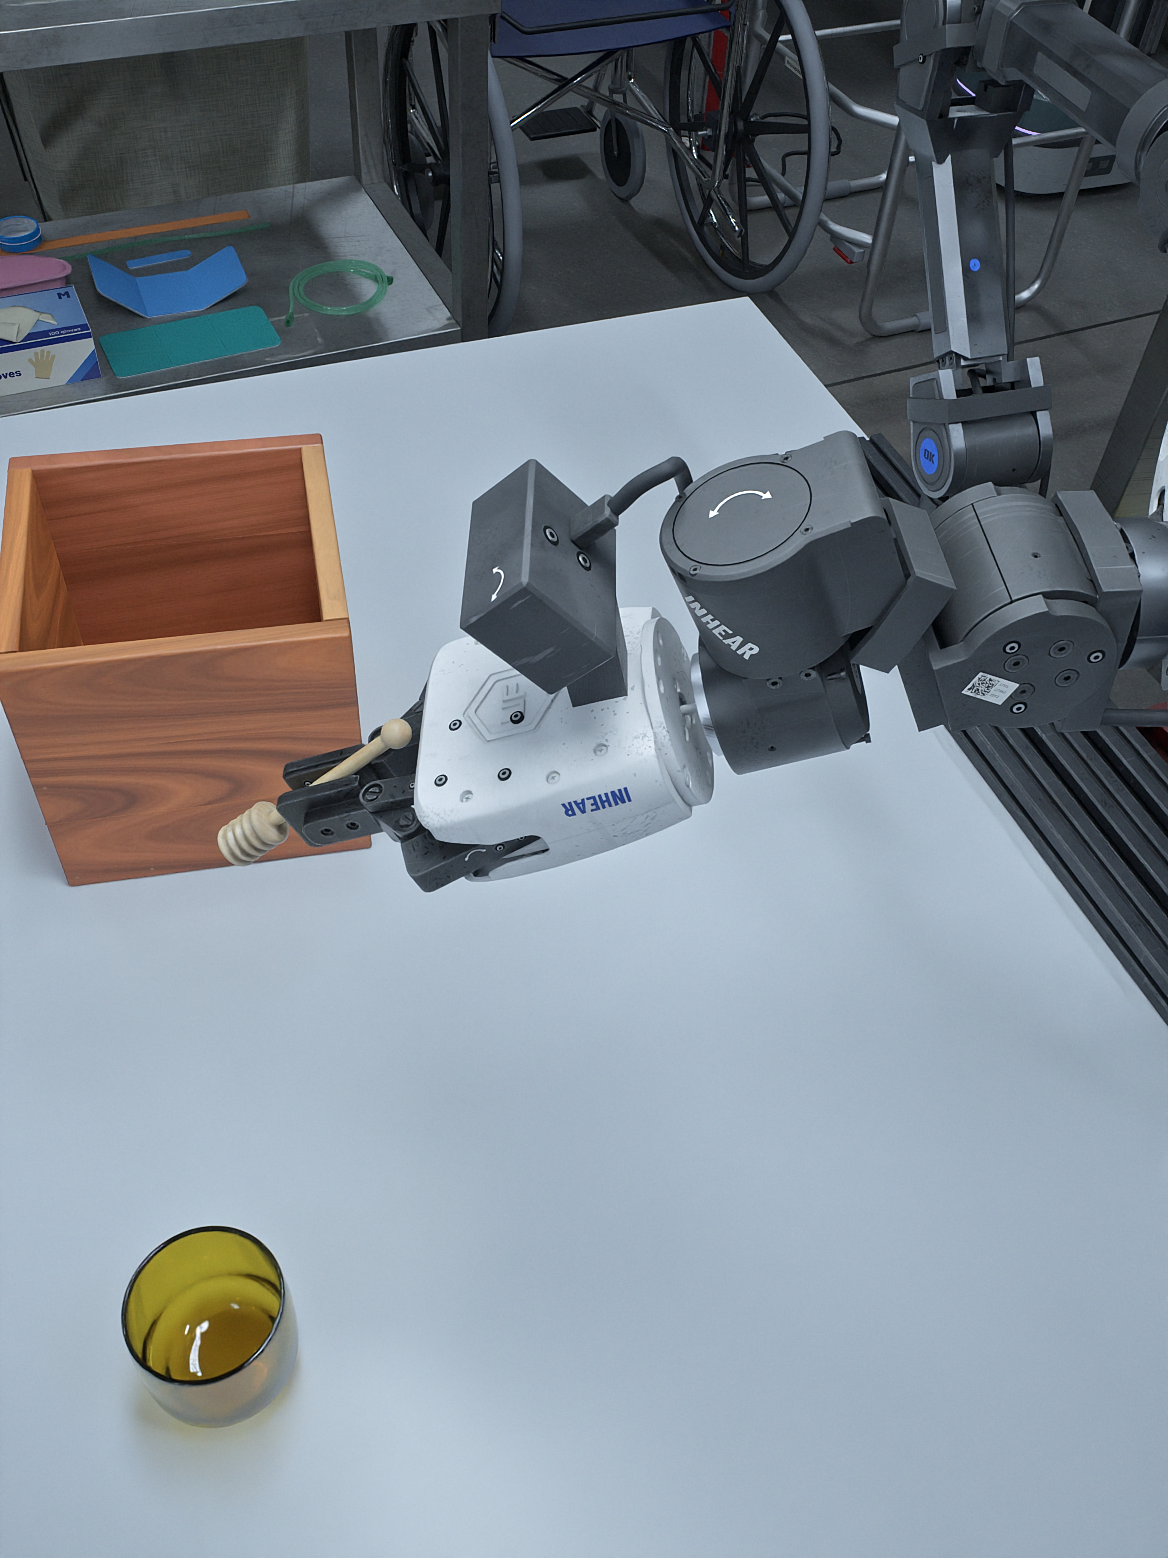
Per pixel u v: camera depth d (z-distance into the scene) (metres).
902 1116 0.844
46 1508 0.681
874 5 3.919
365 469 1.235
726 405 1.328
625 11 2.542
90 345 1.825
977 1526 0.697
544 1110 0.835
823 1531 0.692
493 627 0.467
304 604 1.023
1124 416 1.579
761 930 0.929
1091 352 2.780
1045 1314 0.769
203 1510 0.684
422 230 2.747
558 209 3.054
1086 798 0.987
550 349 1.376
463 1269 0.769
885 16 3.871
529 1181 0.805
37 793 0.851
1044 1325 0.765
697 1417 0.724
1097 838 0.956
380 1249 0.774
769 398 1.339
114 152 2.198
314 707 0.844
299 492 0.948
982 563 0.488
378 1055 0.853
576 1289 0.765
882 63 3.659
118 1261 0.762
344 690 0.839
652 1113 0.837
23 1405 0.711
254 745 0.858
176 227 2.132
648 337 1.399
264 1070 0.843
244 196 2.207
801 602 0.463
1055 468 2.517
